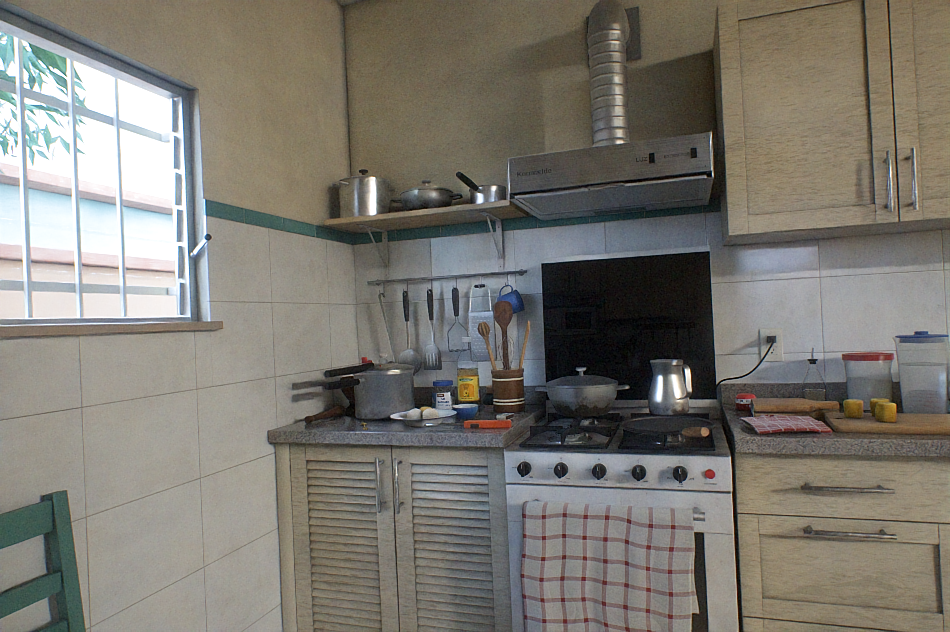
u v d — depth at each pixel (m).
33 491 1.312
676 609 1.536
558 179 1.877
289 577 2.054
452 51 2.493
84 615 1.408
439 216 2.284
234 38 1.988
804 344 2.093
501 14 2.428
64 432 1.382
